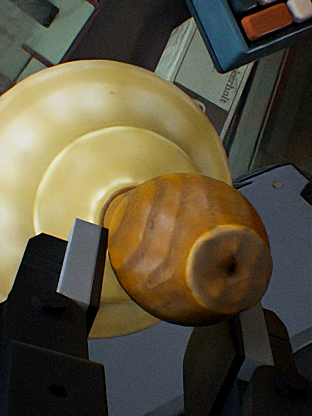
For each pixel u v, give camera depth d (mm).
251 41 661
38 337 137
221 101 905
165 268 148
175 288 147
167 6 1214
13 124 279
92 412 116
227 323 170
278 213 537
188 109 292
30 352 123
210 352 176
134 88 286
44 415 112
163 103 287
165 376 453
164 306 155
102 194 235
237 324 168
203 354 181
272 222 532
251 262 142
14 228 266
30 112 279
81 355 137
